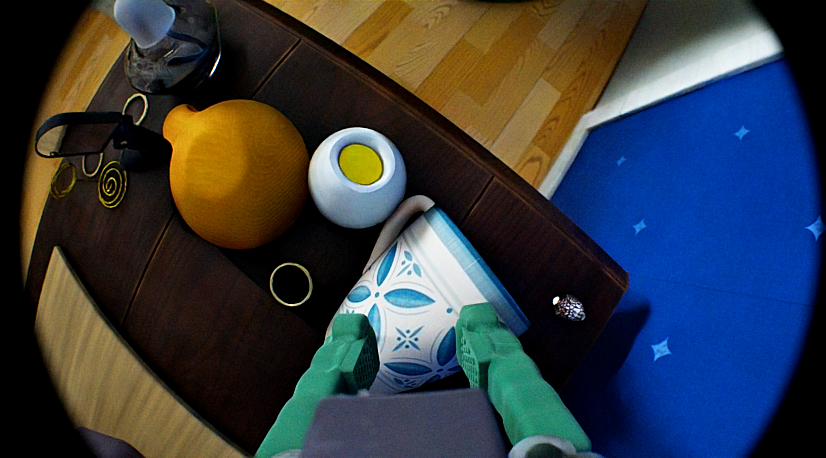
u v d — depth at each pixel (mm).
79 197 213
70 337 198
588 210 554
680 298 273
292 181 198
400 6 757
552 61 809
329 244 248
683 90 435
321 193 181
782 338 140
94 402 200
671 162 402
